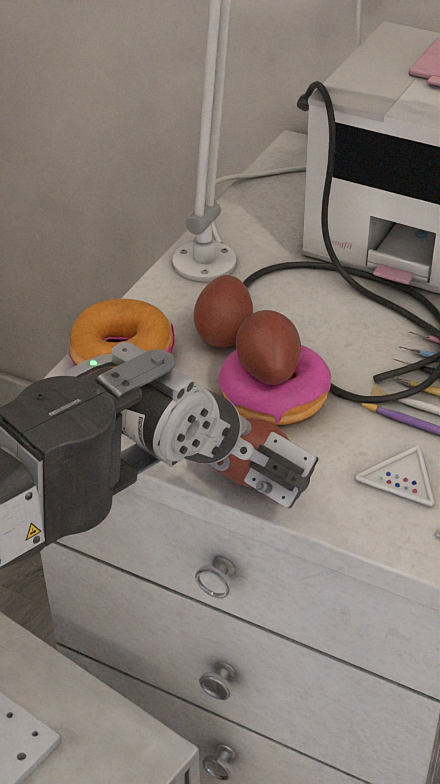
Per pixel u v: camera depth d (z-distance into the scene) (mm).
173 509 1075
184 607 1165
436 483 1021
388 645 1045
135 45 1554
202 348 1164
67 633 1311
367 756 1171
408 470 1030
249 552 1059
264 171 1406
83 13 1562
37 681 1210
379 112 1132
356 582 1012
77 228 1816
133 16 1527
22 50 1652
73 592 1250
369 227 1217
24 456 741
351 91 1165
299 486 894
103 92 1628
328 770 1223
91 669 1335
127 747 1151
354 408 1095
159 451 812
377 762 1169
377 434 1068
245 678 1191
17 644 1245
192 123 1587
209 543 1080
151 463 849
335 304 1216
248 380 1070
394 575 951
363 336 1176
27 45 1642
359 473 1022
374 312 1205
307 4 1398
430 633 1006
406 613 1005
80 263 1861
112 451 788
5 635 1254
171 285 1244
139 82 1588
